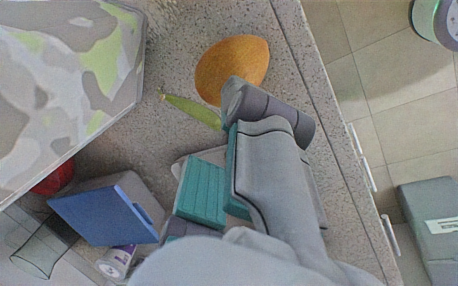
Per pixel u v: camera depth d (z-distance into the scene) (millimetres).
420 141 1074
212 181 127
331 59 977
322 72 240
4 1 153
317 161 299
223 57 204
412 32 862
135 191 429
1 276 425
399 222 1359
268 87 262
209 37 248
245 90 69
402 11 837
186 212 103
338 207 333
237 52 203
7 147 147
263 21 227
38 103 157
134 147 366
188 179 119
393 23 861
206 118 300
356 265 393
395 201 1286
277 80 255
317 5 887
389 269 379
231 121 71
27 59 141
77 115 198
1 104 134
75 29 171
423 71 921
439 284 916
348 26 900
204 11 235
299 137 72
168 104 307
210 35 246
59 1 186
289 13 218
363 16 871
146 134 345
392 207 1313
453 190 1052
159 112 318
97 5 211
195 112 299
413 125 1042
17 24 145
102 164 409
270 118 68
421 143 1077
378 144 1130
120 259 481
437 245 910
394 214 1336
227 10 230
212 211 109
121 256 485
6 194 162
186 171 124
